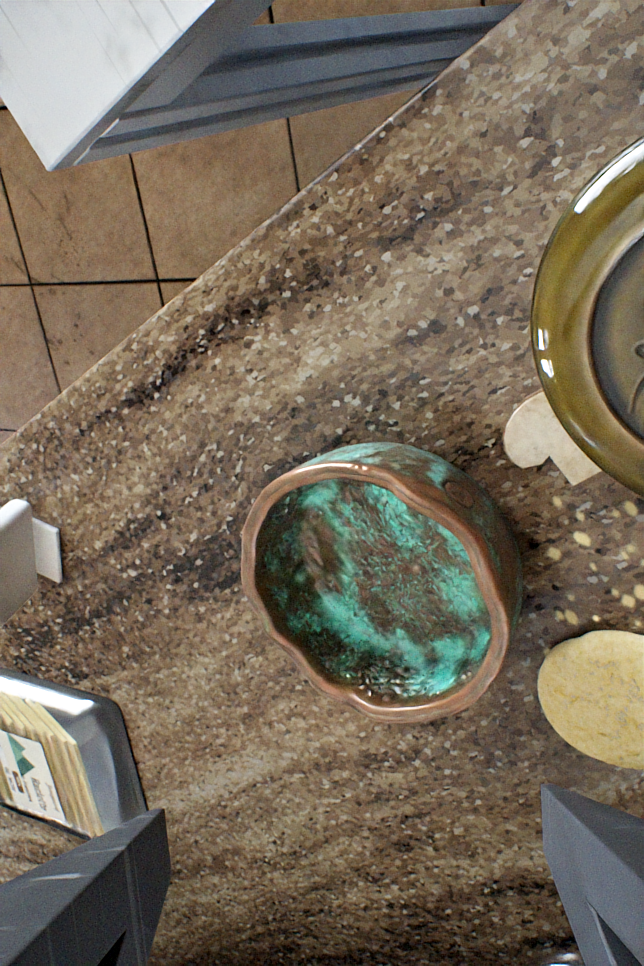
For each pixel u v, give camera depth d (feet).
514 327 1.223
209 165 4.768
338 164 1.250
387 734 1.663
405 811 1.725
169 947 2.385
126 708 2.030
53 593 1.984
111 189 5.142
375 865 1.835
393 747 1.669
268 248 1.358
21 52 1.361
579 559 1.321
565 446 1.240
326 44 1.924
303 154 4.484
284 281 1.369
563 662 1.374
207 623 1.777
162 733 2.003
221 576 1.703
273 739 1.826
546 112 1.092
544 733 1.485
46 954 0.309
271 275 1.375
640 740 1.359
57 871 0.360
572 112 1.078
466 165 1.164
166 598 1.806
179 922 2.307
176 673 1.890
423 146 1.181
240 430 1.532
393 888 1.837
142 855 0.401
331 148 4.400
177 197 4.949
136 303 5.402
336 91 2.036
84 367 5.834
